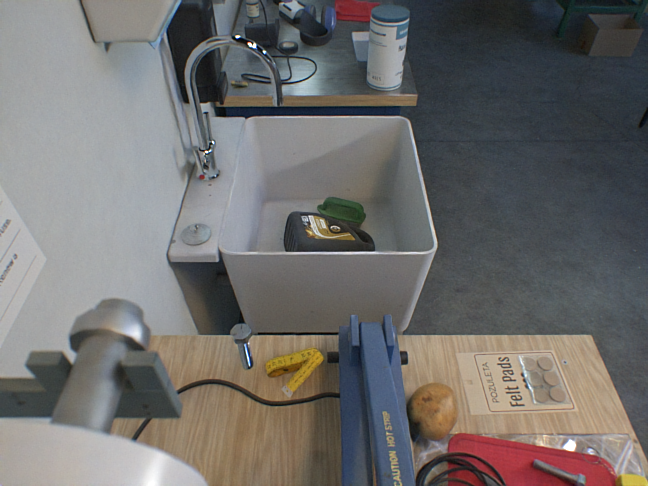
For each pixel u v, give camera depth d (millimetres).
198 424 746
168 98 1085
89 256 717
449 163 2691
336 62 1591
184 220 1134
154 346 842
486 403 766
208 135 1237
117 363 227
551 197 2489
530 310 2002
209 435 735
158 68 1019
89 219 718
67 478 148
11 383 242
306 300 1196
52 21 620
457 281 2111
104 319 231
